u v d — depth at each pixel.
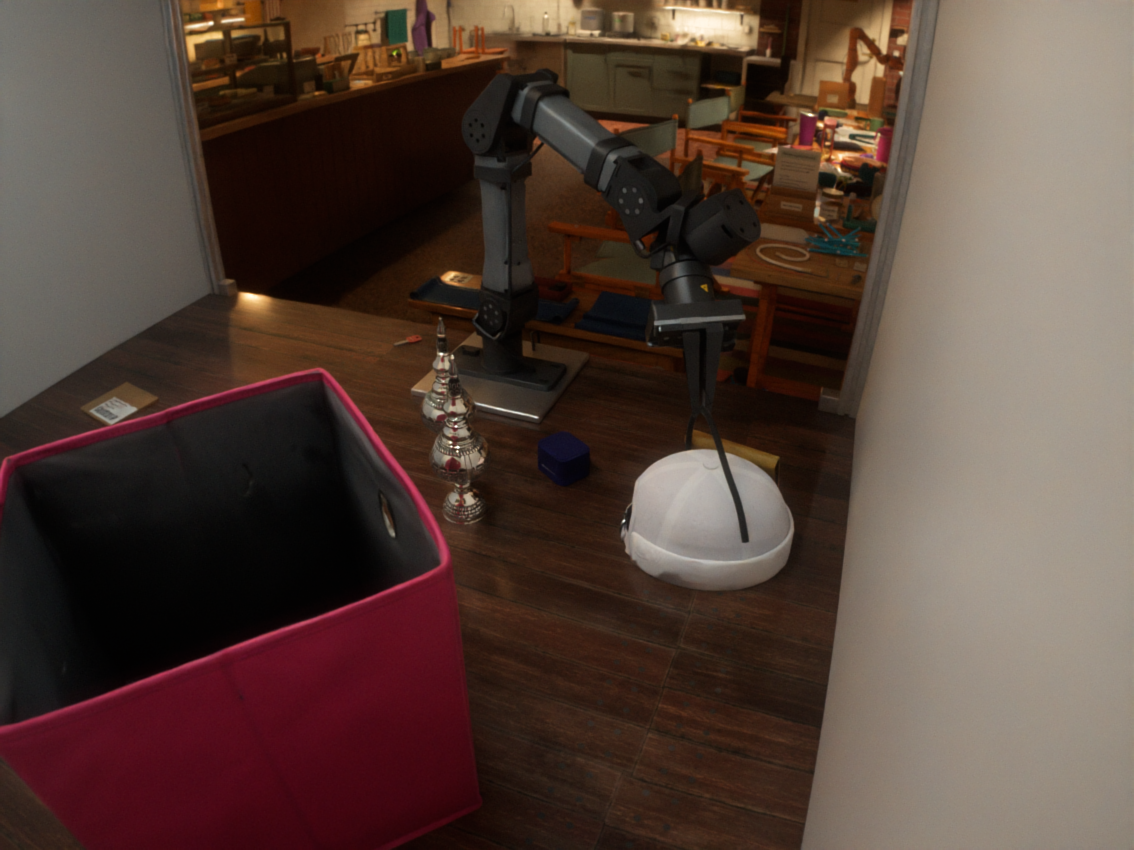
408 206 4.758
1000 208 0.357
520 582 0.775
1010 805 0.180
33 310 1.037
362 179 4.211
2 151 0.912
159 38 1.131
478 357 1.153
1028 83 0.319
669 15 7.470
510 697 0.649
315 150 3.745
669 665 0.684
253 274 3.534
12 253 0.976
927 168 0.699
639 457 0.973
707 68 7.450
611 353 2.297
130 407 1.042
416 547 0.486
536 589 0.767
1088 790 0.139
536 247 4.202
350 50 6.820
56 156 1.008
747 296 3.672
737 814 0.550
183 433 0.548
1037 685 0.189
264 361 1.178
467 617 0.731
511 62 8.374
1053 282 0.252
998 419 0.300
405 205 4.724
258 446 0.593
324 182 3.888
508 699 0.647
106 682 0.542
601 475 0.938
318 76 3.718
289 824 0.442
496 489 0.909
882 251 0.932
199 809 0.385
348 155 4.026
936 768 0.261
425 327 1.290
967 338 0.395
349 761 0.441
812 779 0.575
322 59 5.626
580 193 5.202
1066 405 0.219
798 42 7.132
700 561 0.753
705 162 3.430
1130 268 0.180
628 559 0.809
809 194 2.285
